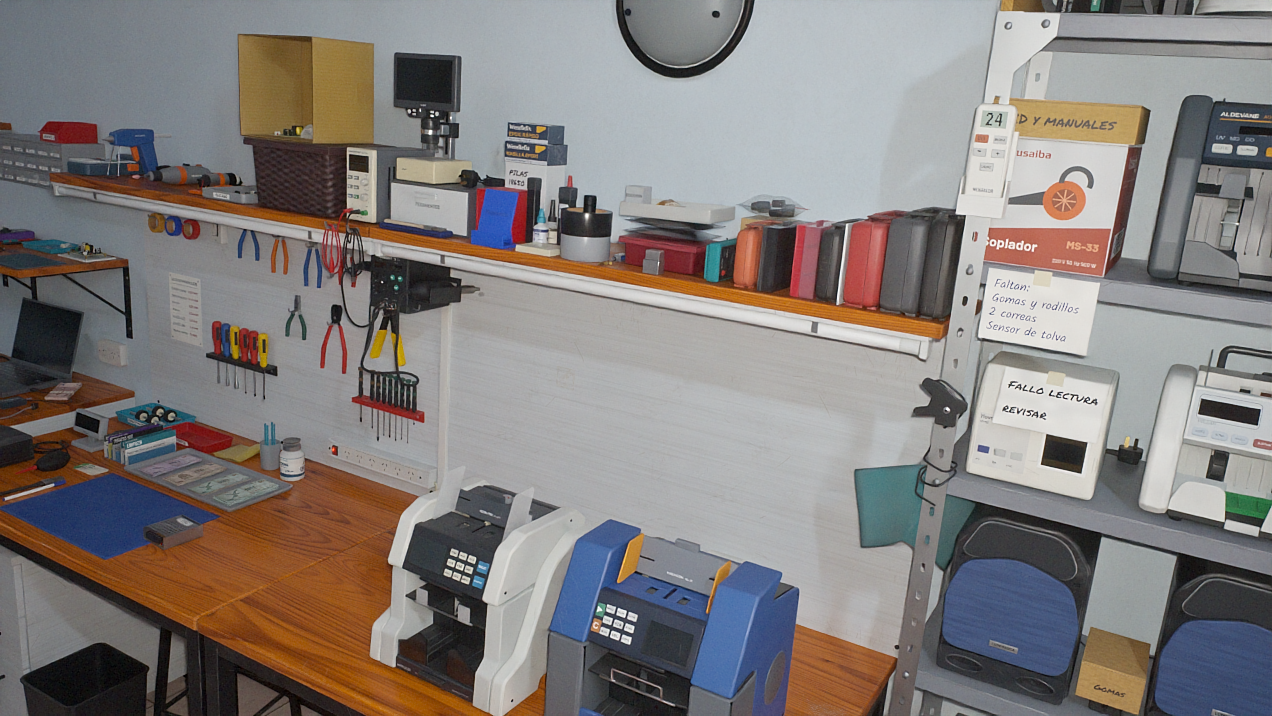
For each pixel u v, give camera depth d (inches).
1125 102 65.42
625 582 65.77
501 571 67.33
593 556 65.15
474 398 98.16
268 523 95.89
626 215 86.43
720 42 77.84
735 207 81.03
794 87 76.70
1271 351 60.75
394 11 95.61
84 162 108.73
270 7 104.03
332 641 76.63
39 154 121.36
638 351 87.37
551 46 87.27
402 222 84.79
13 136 124.32
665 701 61.87
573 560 65.67
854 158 75.30
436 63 83.75
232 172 111.69
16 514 93.81
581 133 87.29
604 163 86.63
